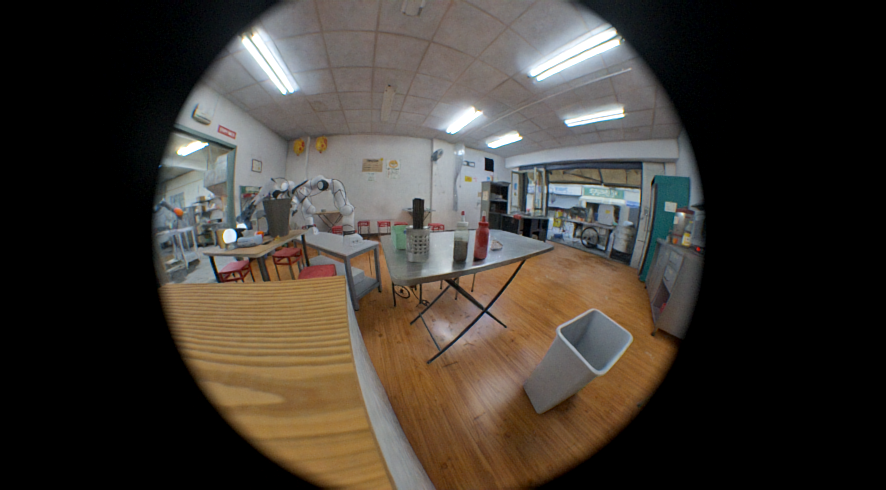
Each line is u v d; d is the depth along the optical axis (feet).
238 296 0.500
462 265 1.821
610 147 4.954
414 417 1.250
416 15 1.428
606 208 8.061
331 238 4.948
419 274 1.575
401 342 3.002
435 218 14.639
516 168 16.072
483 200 11.588
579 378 0.681
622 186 8.173
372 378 0.859
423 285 5.744
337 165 11.016
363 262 7.592
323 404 0.215
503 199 11.547
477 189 16.143
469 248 2.505
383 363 2.346
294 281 0.932
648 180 2.961
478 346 2.846
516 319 3.582
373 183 12.503
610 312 2.420
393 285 4.209
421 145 13.124
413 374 2.156
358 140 11.114
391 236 3.013
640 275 3.031
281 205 2.607
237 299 0.472
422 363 2.442
